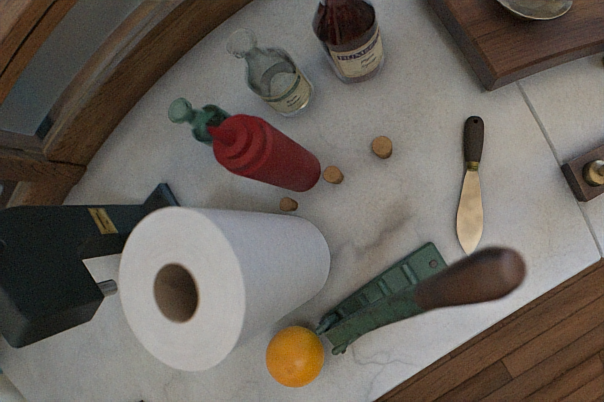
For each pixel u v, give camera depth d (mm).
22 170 133
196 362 186
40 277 120
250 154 188
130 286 150
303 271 291
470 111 346
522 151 380
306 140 316
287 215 324
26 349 264
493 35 255
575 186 396
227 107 266
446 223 400
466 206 389
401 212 382
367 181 357
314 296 398
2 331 96
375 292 405
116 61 148
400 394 1482
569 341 1562
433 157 362
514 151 378
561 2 231
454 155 366
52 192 192
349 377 454
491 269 164
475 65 300
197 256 160
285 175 256
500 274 163
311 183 327
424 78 316
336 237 376
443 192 383
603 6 250
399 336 447
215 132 149
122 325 326
